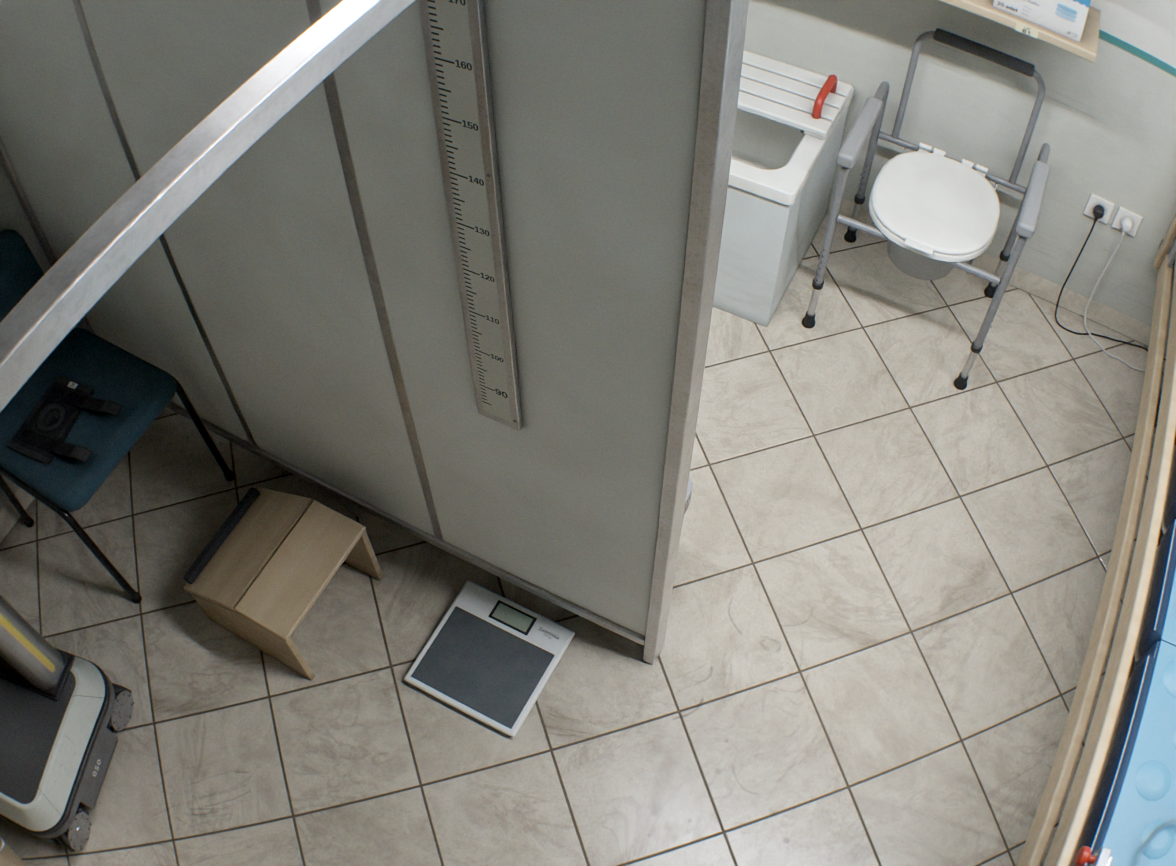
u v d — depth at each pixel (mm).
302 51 546
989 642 2475
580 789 2293
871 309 3121
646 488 1861
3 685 2157
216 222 1894
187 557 2649
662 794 2283
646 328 1510
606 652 2493
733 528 2687
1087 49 2138
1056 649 2452
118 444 2291
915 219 2636
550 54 1192
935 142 2928
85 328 2700
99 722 2192
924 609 2537
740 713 2394
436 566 2634
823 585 2586
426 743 2360
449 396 1960
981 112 2759
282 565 2338
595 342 1599
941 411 2895
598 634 2521
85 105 1802
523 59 1219
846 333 3066
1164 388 2202
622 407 1700
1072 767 1807
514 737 2369
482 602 2544
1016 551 2624
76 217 2205
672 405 1608
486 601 2545
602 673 2461
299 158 1604
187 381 2609
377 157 1506
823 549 2646
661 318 1476
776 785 2286
